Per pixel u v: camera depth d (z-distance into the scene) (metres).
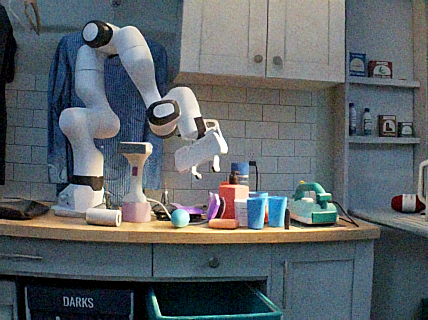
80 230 1.406
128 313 1.475
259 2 1.981
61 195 1.742
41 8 2.064
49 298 1.419
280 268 1.596
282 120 2.289
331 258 1.645
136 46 1.744
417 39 2.468
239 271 1.560
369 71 2.403
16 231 1.353
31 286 1.411
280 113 2.290
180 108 1.693
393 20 2.495
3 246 1.373
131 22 2.164
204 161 1.685
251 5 1.971
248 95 2.260
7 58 1.886
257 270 1.575
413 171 2.426
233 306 1.784
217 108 2.216
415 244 2.409
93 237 1.414
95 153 1.758
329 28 2.048
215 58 1.910
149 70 1.767
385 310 2.329
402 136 2.389
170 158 2.138
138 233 1.451
